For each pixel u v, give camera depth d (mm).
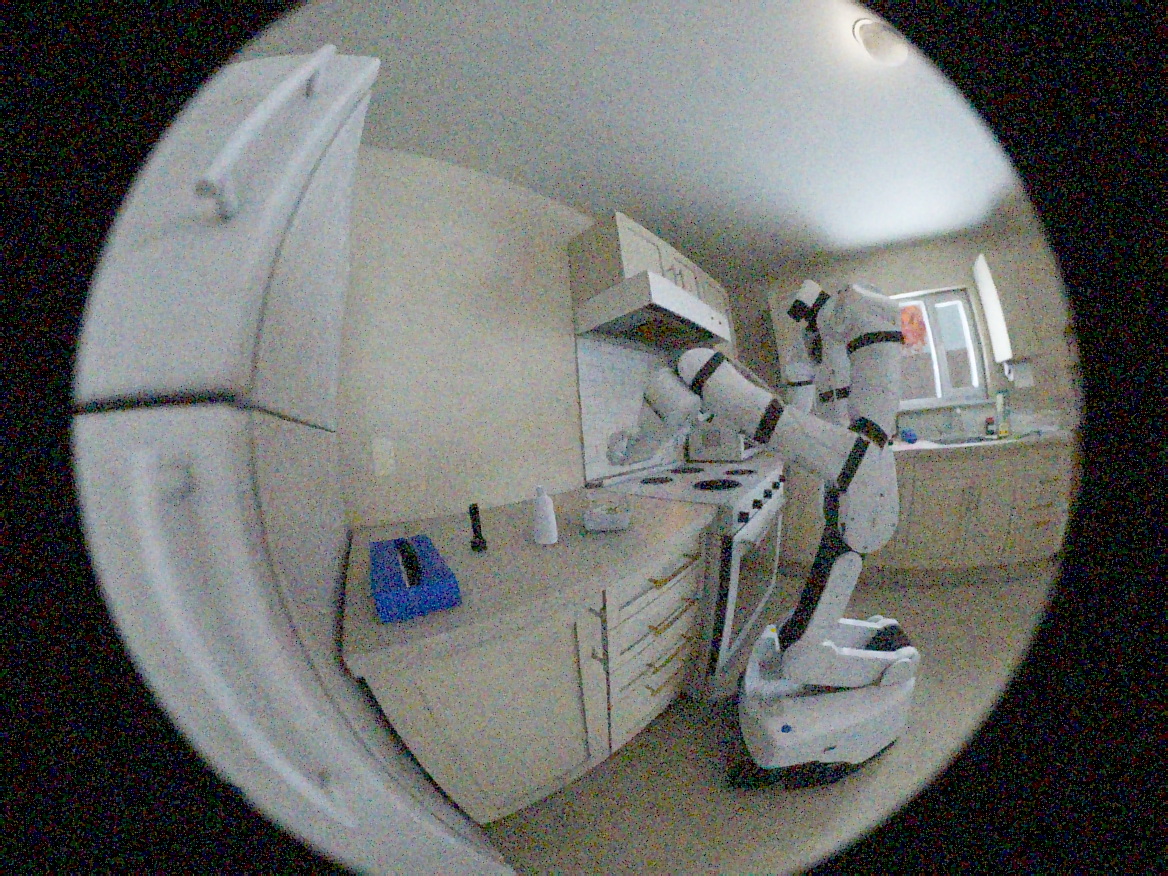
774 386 2107
